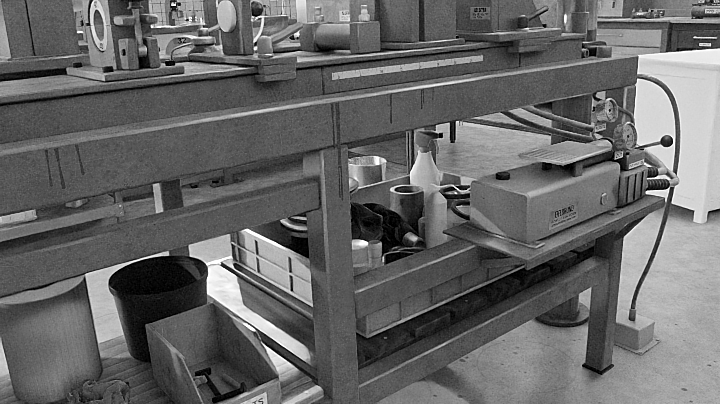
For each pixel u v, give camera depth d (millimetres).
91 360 1228
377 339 1361
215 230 968
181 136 893
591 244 1827
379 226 1875
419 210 1953
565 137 1972
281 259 1592
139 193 3725
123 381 1194
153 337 1181
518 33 1362
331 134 1060
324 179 1070
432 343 1379
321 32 1242
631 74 1635
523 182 1372
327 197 1082
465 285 1547
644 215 1550
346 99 1066
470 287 1561
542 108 6390
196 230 947
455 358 1412
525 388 1831
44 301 1129
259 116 966
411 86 1163
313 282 1162
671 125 3140
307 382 1224
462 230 1434
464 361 1984
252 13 1097
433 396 1814
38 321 1133
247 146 964
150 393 1203
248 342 1203
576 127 1913
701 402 1723
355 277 1229
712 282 2438
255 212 1006
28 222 2974
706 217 3072
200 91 967
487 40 1353
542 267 1687
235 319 1217
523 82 1355
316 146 1045
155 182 885
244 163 968
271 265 1640
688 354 1959
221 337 1302
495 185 1358
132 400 1182
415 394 1827
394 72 1207
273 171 4362
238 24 1059
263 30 1500
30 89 839
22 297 1139
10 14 1087
